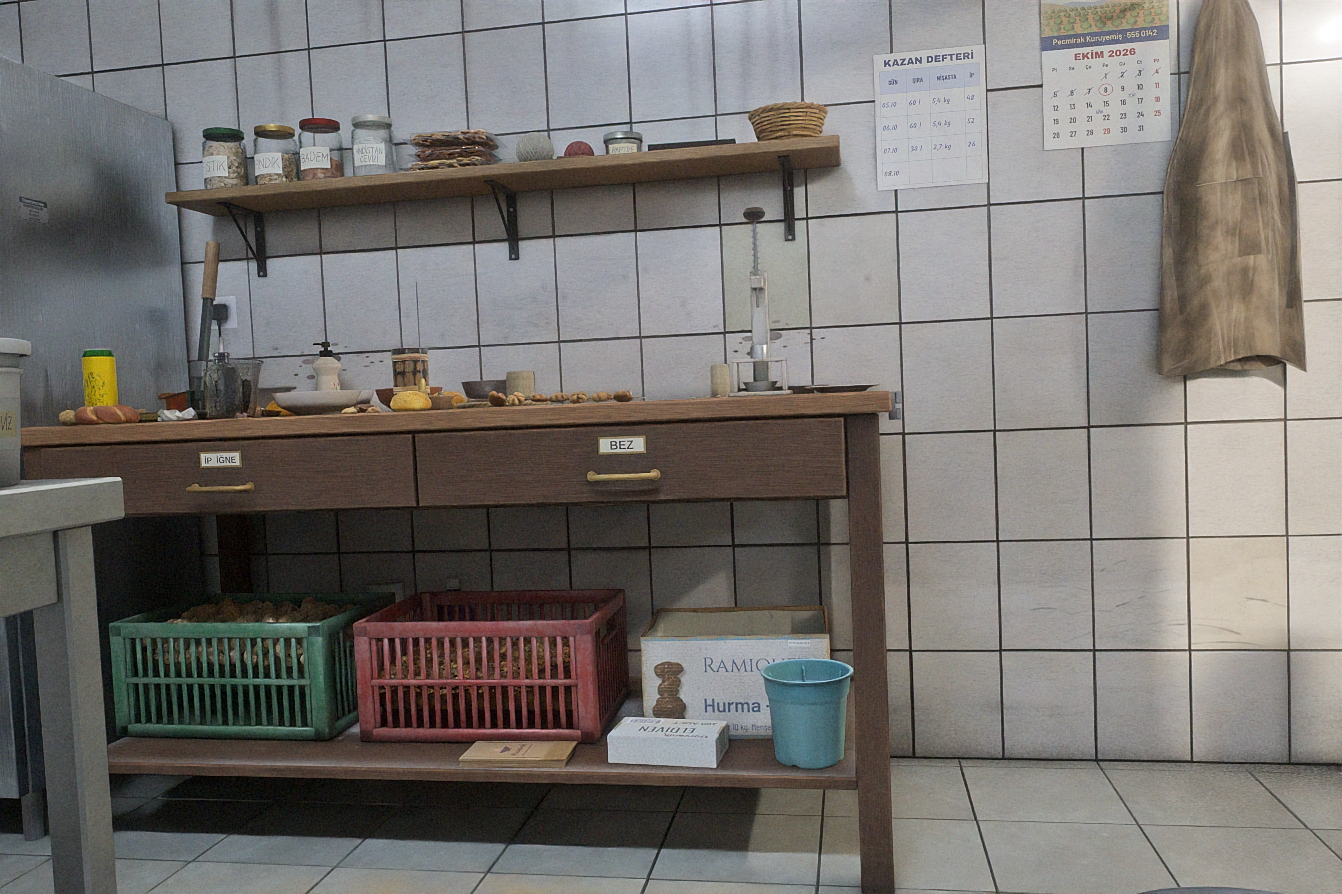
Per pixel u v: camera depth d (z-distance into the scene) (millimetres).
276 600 2428
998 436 2341
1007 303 2322
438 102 2522
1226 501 2267
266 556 2674
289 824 2181
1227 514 2268
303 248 2604
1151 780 2217
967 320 2346
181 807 2304
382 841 2073
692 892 1803
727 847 1977
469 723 2140
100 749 984
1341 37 2176
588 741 1987
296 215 2602
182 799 2358
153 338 2525
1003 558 2355
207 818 2233
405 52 2528
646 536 2495
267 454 1889
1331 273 2205
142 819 2244
